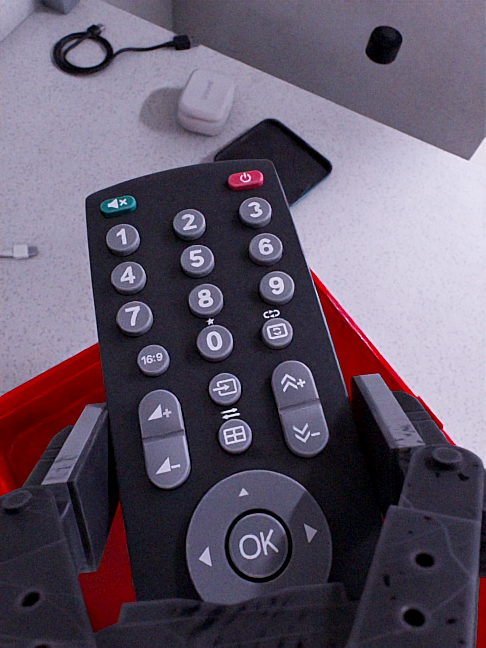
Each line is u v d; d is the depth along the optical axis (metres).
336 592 0.072
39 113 0.536
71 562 0.073
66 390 0.388
